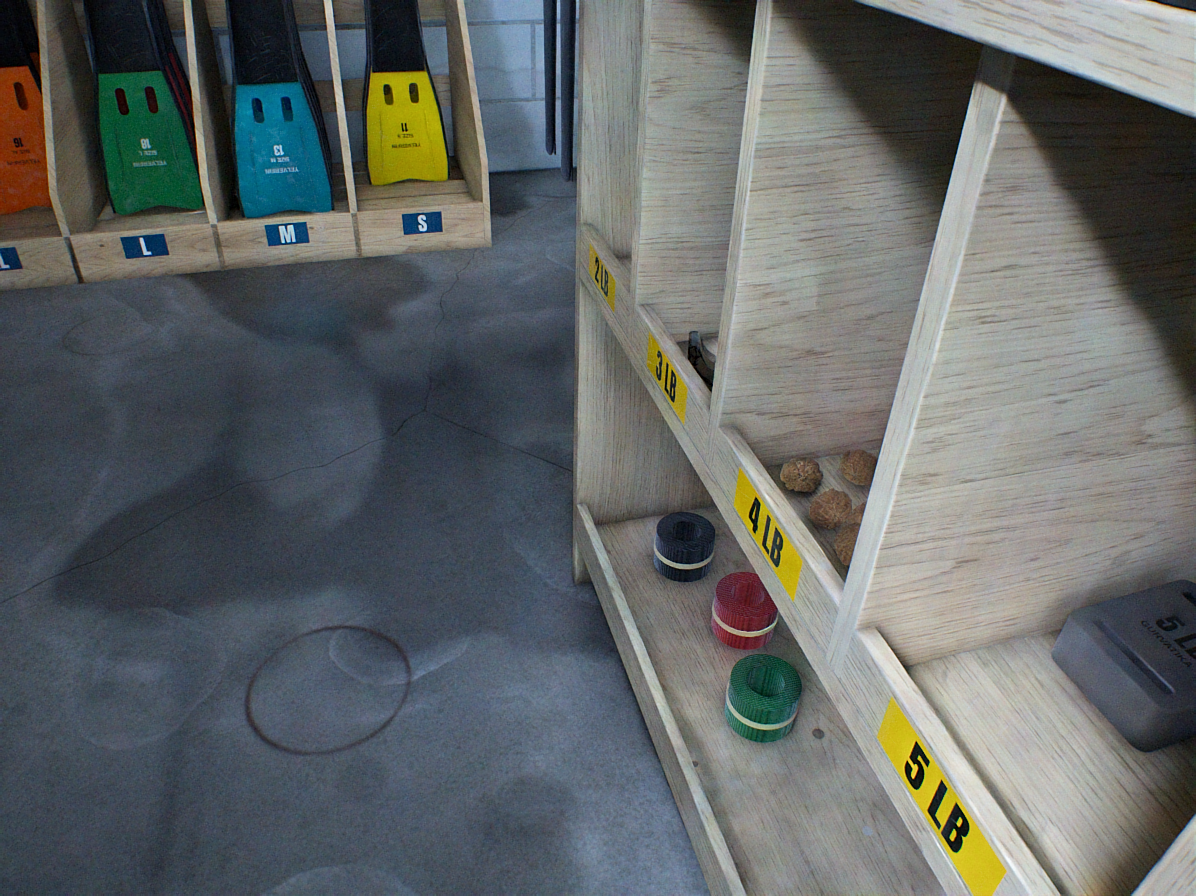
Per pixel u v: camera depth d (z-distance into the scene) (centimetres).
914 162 50.0
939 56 46.6
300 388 152.8
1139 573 47.8
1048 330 34.9
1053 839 38.3
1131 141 30.6
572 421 147.0
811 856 74.8
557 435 143.5
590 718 98.0
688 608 98.8
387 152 220.1
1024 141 29.4
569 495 130.7
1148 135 30.7
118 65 185.8
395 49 207.4
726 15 60.3
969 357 34.5
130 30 181.7
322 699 98.8
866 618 42.8
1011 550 42.9
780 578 50.9
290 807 87.6
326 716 96.9
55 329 167.9
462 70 204.4
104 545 118.3
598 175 83.8
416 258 199.9
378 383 154.9
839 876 73.4
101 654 102.7
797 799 79.4
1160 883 25.9
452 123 238.2
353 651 104.8
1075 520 43.0
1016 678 45.9
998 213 30.8
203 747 92.9
